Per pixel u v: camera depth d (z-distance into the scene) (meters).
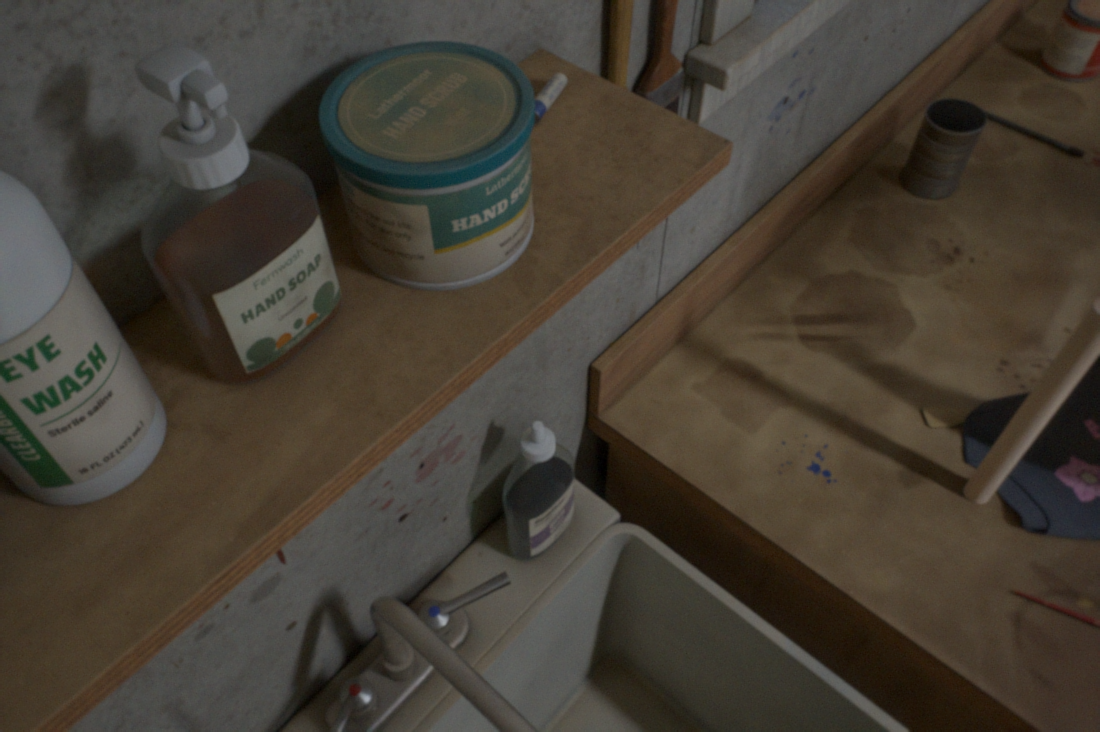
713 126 0.918
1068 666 0.871
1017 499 0.975
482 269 0.496
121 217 0.460
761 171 1.083
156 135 0.449
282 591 0.775
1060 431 0.942
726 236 1.113
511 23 0.602
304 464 0.434
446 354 0.472
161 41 0.425
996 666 0.873
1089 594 0.913
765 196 1.139
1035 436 0.878
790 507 0.984
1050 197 1.258
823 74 1.063
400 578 0.938
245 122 0.484
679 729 1.183
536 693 1.094
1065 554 0.939
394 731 0.898
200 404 0.460
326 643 0.891
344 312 0.494
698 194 0.981
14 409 0.365
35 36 0.383
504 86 0.473
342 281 0.508
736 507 0.987
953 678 0.882
